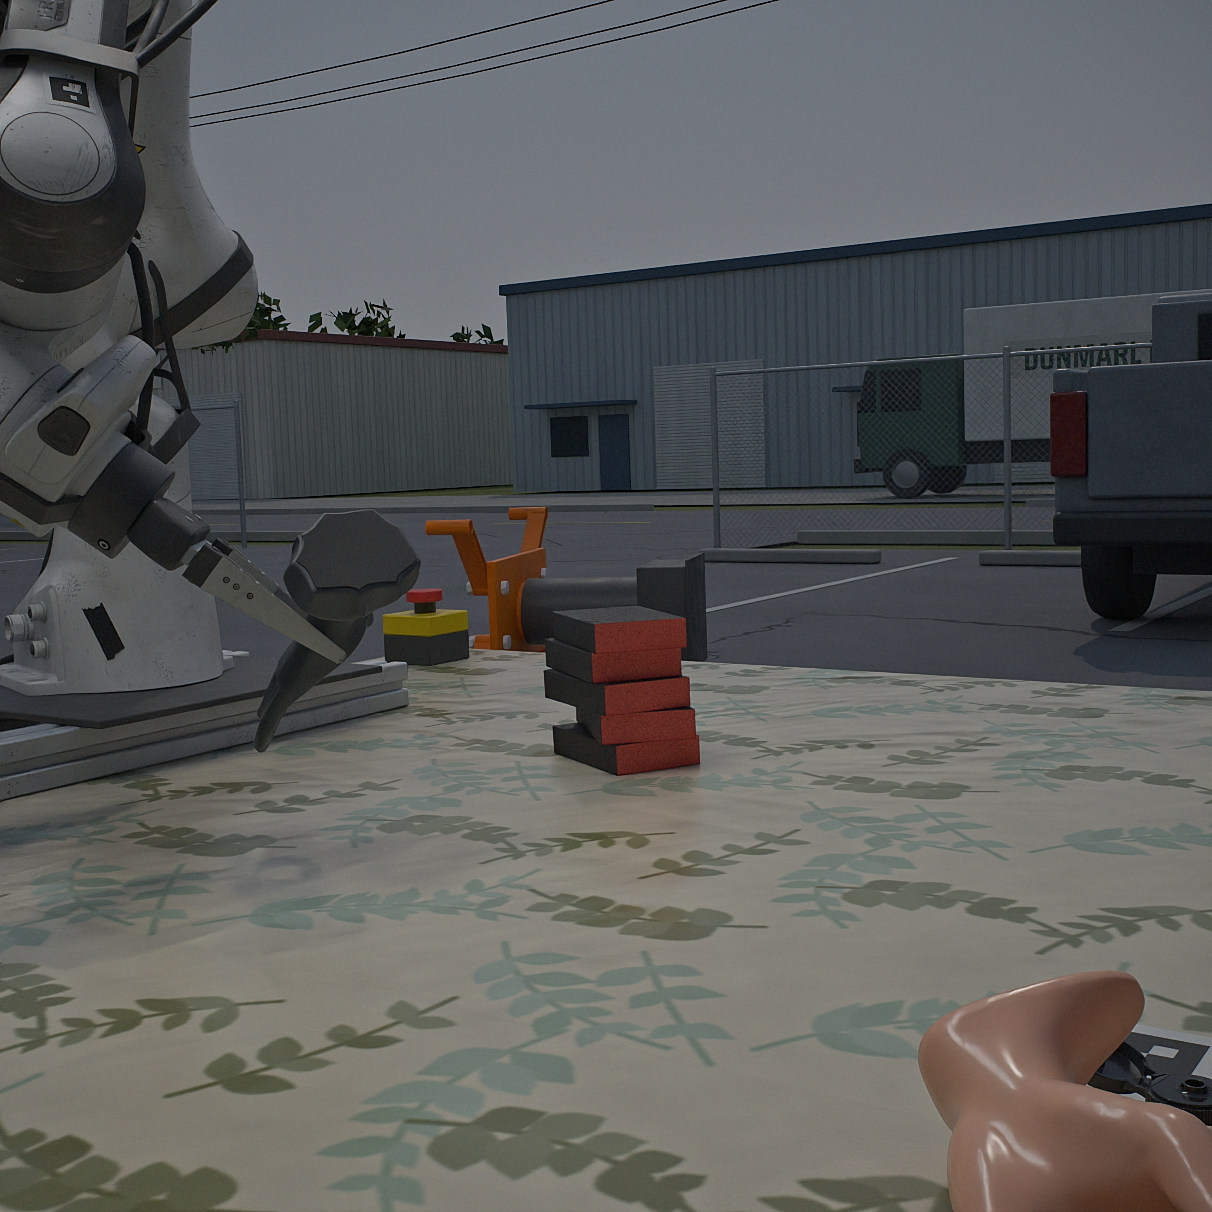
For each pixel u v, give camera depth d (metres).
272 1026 0.600
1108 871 0.773
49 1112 0.527
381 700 1.340
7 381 0.815
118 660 1.203
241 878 0.817
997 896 0.737
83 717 1.085
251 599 0.828
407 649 1.646
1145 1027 0.568
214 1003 0.628
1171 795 0.931
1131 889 0.741
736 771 1.044
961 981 0.623
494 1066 0.553
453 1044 0.575
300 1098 0.531
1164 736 1.113
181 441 1.229
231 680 1.247
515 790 1.009
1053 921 0.696
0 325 0.840
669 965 0.655
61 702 1.160
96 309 0.866
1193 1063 0.533
